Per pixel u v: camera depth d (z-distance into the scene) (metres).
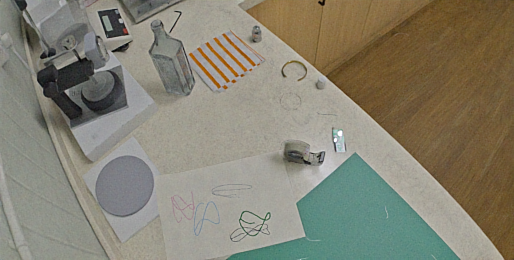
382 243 0.642
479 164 1.650
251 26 0.950
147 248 0.655
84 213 0.648
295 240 0.655
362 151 0.748
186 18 0.980
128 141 0.768
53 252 0.388
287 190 0.710
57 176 0.625
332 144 0.759
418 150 1.713
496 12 2.325
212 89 0.838
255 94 0.832
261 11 1.145
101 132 0.744
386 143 0.755
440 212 0.667
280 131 0.780
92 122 0.758
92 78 0.731
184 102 0.828
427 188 0.697
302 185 0.715
